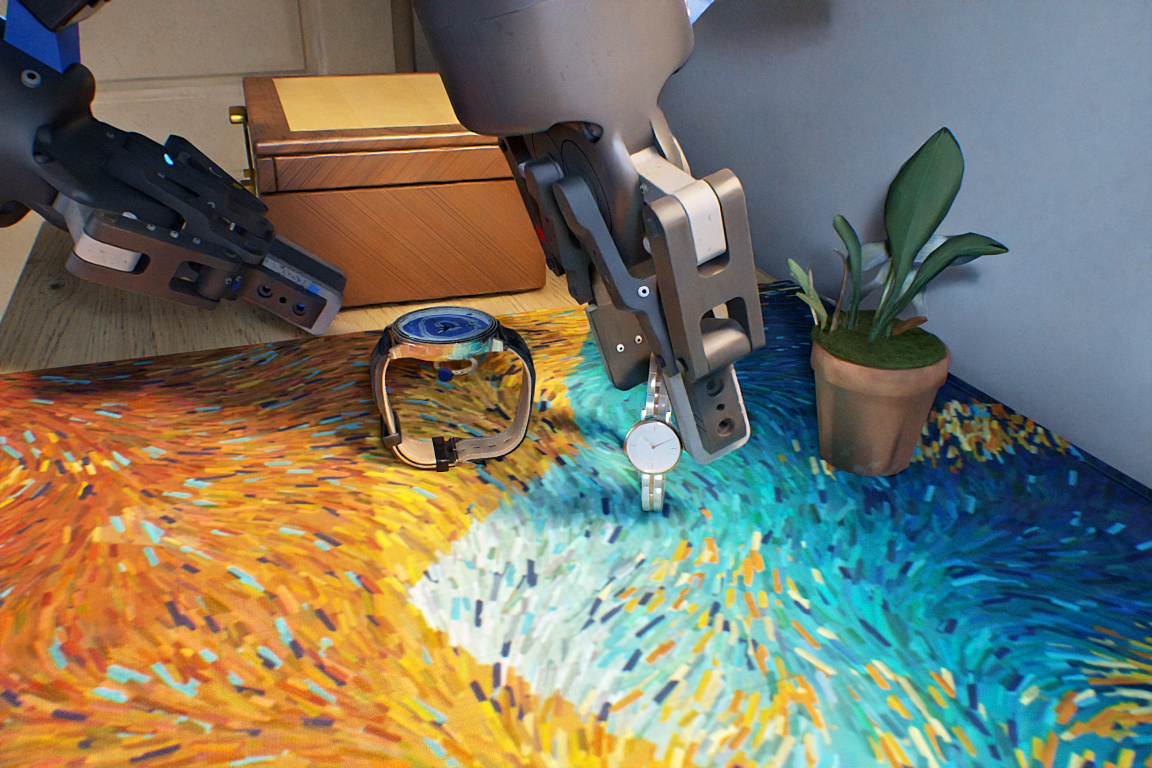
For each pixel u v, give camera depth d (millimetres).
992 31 452
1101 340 419
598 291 362
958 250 343
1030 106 437
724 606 315
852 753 261
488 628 304
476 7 254
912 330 393
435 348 358
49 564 333
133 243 368
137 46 1538
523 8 251
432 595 319
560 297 578
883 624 308
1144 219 392
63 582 324
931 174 335
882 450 382
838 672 288
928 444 416
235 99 1636
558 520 359
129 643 297
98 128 425
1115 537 354
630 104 267
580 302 364
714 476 389
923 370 363
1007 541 351
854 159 560
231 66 1619
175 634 301
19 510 363
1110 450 423
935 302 512
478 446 402
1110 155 403
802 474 392
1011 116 448
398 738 263
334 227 527
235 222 438
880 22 524
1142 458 408
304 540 346
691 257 258
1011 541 351
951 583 328
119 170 394
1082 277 424
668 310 276
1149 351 398
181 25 1559
